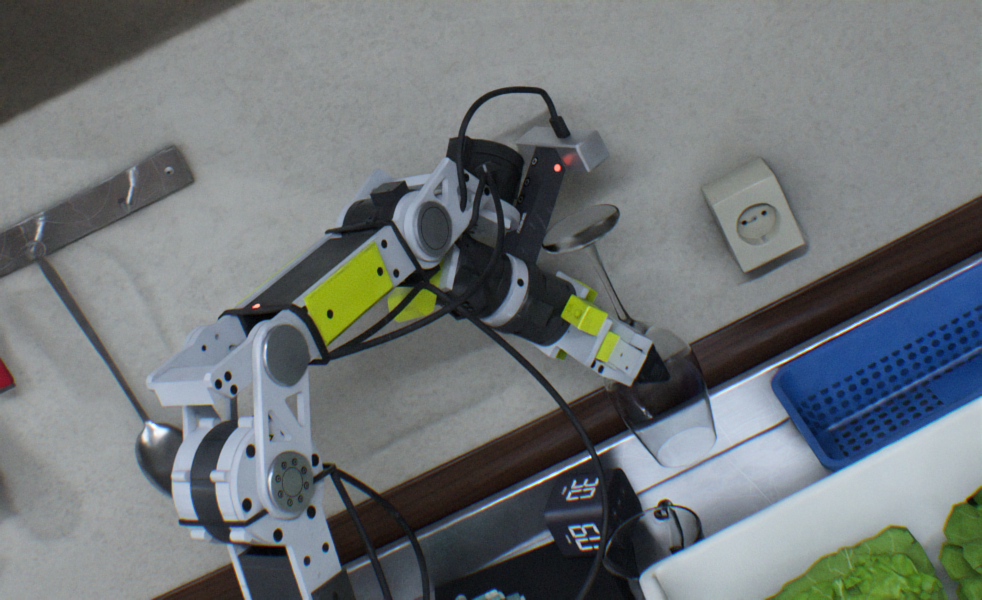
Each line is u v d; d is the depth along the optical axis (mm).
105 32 1455
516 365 1583
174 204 1504
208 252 1519
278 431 1172
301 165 1506
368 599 1600
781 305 1591
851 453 1505
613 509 1515
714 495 1545
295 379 1179
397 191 1320
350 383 1570
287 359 1177
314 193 1515
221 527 1152
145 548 1596
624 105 1523
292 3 1465
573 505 1517
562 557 1558
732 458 1582
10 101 1462
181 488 1165
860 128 1554
